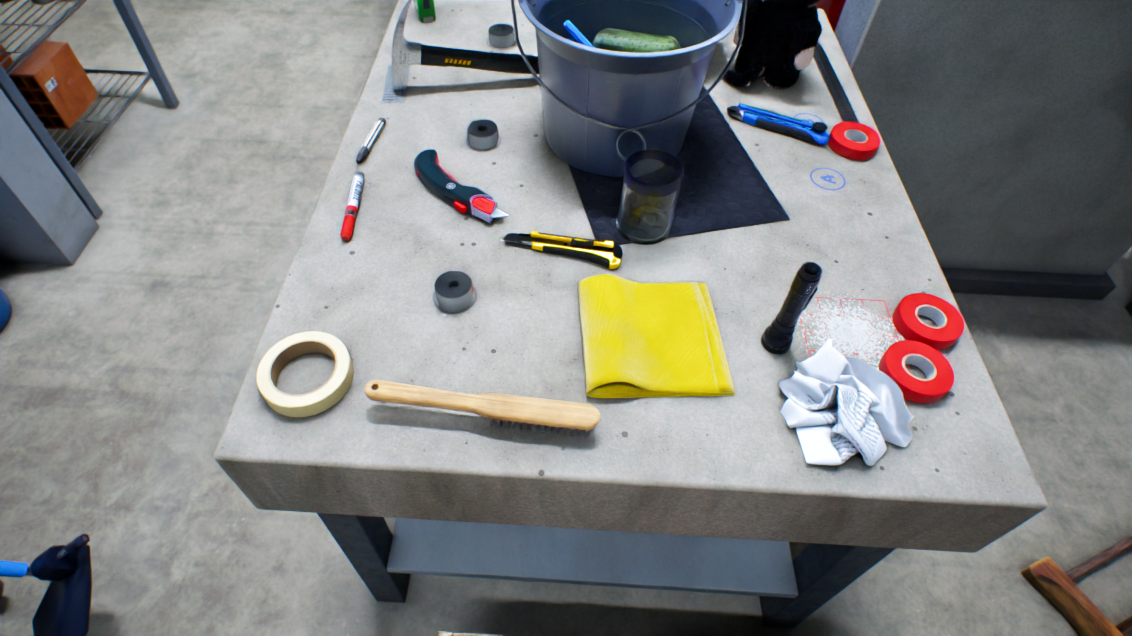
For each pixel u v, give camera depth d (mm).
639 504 742
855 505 710
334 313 842
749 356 805
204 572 1329
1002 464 716
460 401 719
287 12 2808
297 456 715
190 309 1765
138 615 1277
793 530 776
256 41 2653
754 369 793
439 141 1074
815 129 1066
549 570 1124
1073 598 1282
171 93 2315
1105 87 1361
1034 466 1493
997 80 1363
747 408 758
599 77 870
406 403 723
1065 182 1555
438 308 849
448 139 1077
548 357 801
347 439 728
